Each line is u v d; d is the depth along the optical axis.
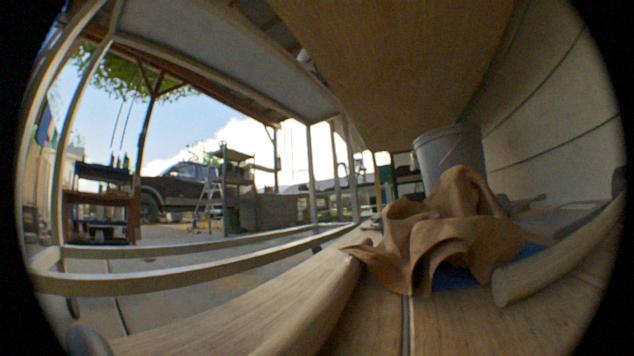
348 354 0.062
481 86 0.501
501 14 0.157
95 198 0.816
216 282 0.617
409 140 1.119
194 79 2.108
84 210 3.304
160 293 0.407
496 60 0.335
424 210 0.189
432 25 0.279
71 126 0.142
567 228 0.063
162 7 0.236
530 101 0.249
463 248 0.073
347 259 0.163
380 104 0.675
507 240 0.078
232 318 0.094
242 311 0.106
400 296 0.114
